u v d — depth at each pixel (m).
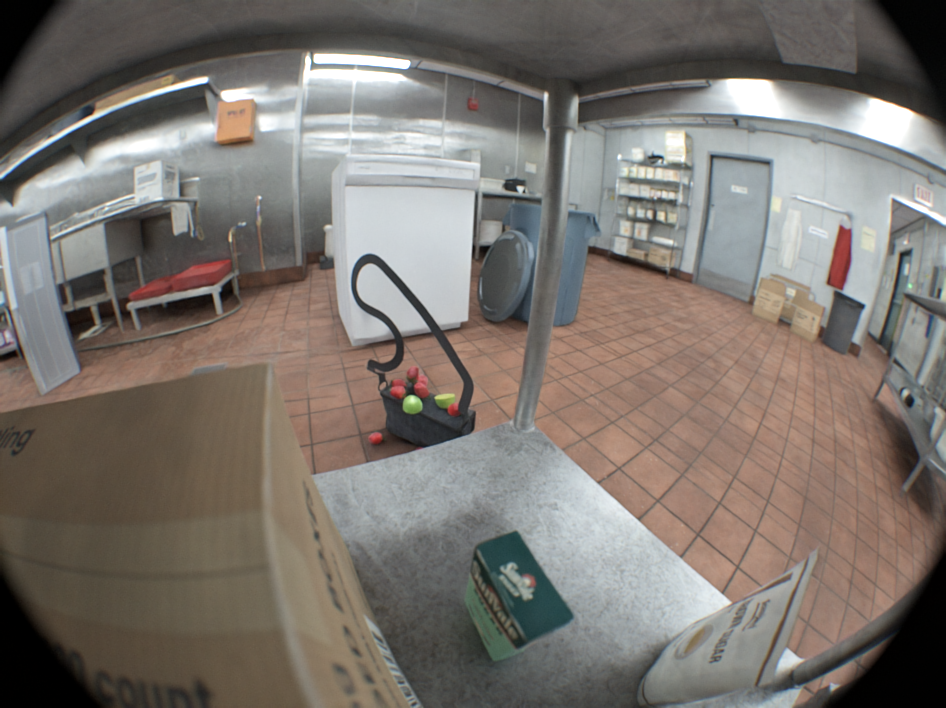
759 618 0.076
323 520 0.210
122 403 0.108
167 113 1.230
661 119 3.315
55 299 0.529
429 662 0.181
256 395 0.150
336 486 0.406
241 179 1.904
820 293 1.928
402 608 0.243
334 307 1.889
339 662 0.060
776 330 2.037
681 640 0.139
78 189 0.879
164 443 0.097
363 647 0.105
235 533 0.071
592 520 0.365
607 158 4.696
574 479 0.445
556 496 0.414
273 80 1.643
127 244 1.265
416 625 0.224
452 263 1.417
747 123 2.232
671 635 0.170
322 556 0.142
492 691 0.148
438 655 0.190
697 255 3.617
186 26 0.097
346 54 2.215
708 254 3.523
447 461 0.482
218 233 1.971
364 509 0.374
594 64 0.287
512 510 0.392
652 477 0.698
